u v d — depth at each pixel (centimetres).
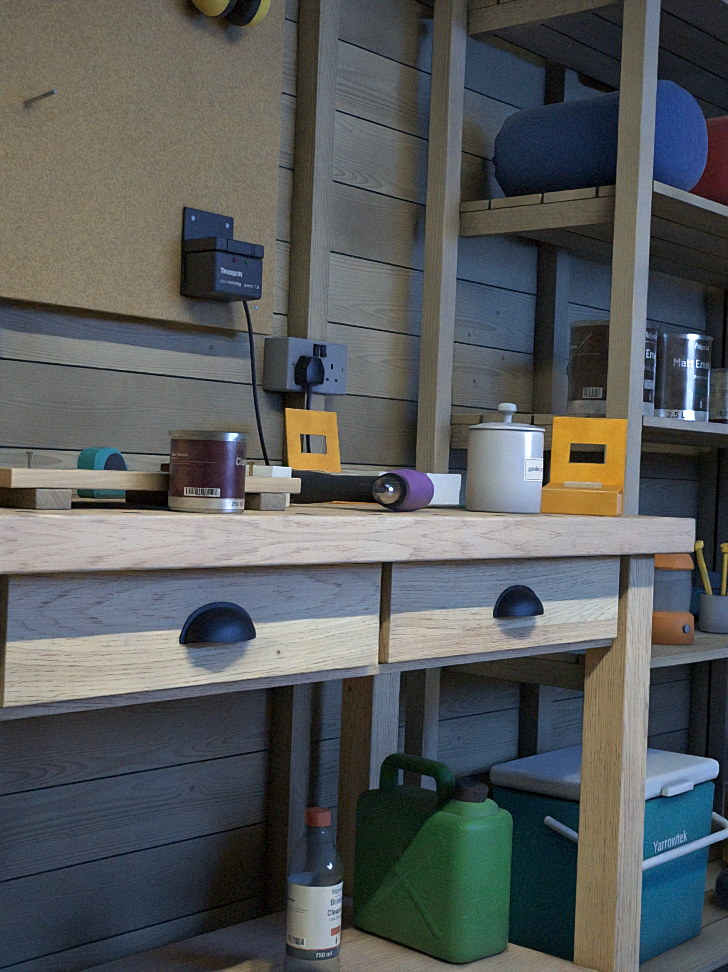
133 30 205.4
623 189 232.2
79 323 208.2
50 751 207.1
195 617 143.7
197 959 205.9
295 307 239.6
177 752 225.7
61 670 131.7
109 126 202.8
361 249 254.4
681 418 263.3
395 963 207.5
